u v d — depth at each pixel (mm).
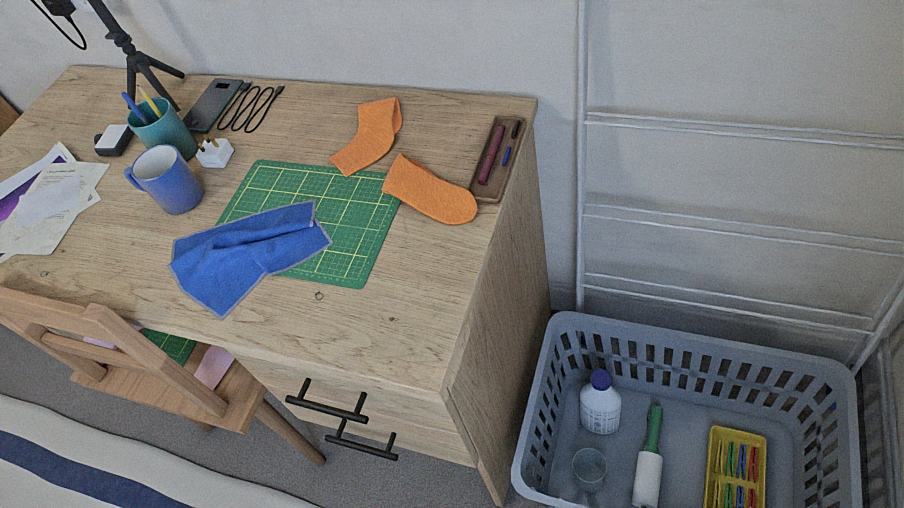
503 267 1037
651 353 1514
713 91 954
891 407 1229
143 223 1049
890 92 865
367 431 1098
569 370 1464
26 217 1111
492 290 987
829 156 985
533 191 1181
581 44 910
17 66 1520
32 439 1687
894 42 808
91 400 1737
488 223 910
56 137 1250
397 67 1122
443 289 855
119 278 982
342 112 1128
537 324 1445
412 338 818
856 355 1377
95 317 841
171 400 1169
